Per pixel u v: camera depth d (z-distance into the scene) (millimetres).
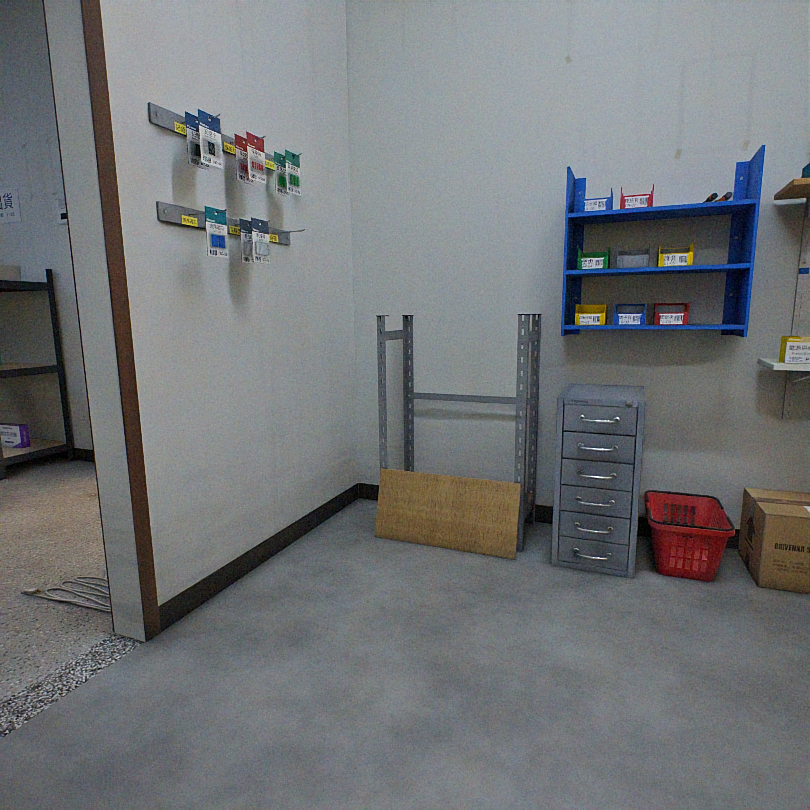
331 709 1254
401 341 2479
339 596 1757
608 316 2123
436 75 2228
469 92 2189
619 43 1961
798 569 1737
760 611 1643
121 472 1448
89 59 1268
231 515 1830
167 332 1535
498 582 1837
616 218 1971
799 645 1475
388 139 2350
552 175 2119
